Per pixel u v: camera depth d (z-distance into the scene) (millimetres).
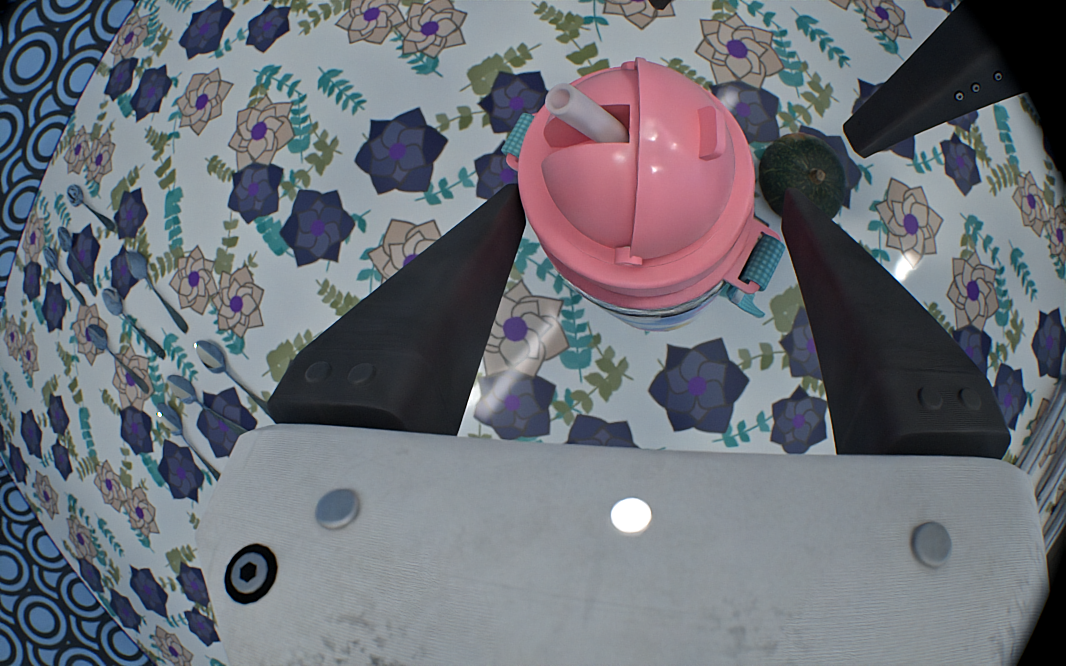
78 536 585
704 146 95
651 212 103
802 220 107
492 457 65
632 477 59
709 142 94
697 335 399
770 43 350
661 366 408
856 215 358
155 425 515
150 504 535
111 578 579
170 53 457
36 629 470
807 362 384
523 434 436
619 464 60
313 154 439
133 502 542
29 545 561
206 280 477
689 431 410
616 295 151
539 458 63
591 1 375
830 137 352
